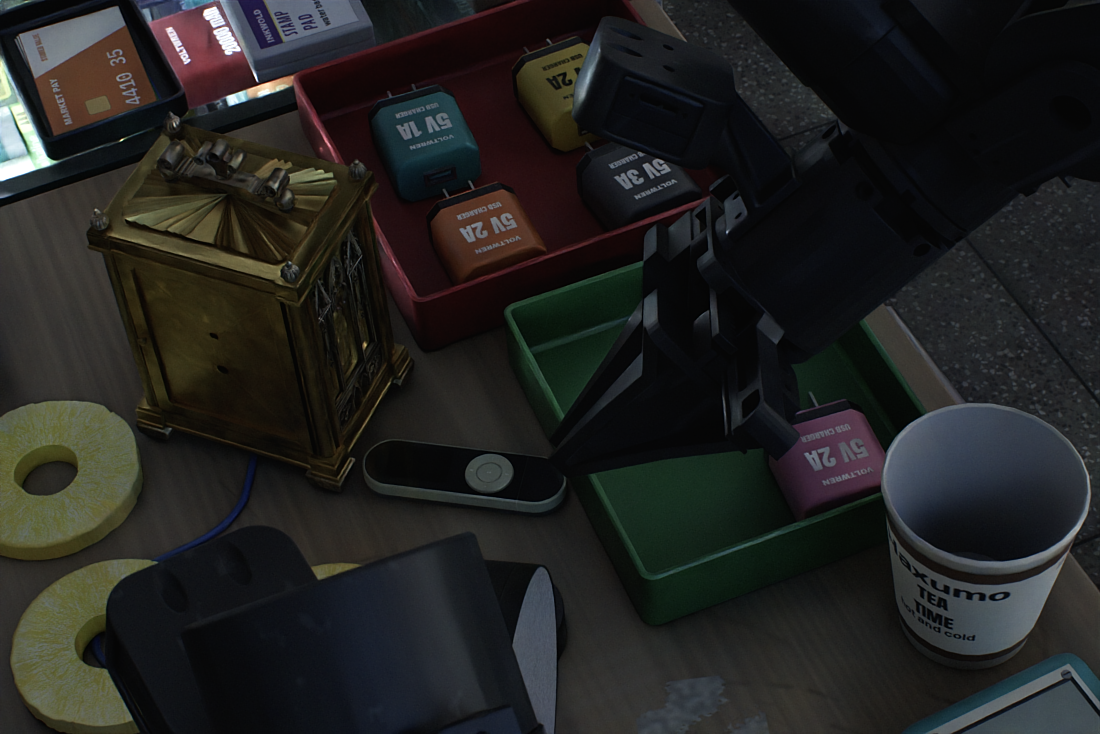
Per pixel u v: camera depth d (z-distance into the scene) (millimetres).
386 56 1063
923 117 672
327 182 859
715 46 2458
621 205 984
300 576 494
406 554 411
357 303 897
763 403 657
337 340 894
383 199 1032
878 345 912
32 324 997
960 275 2204
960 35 653
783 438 660
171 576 489
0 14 1123
